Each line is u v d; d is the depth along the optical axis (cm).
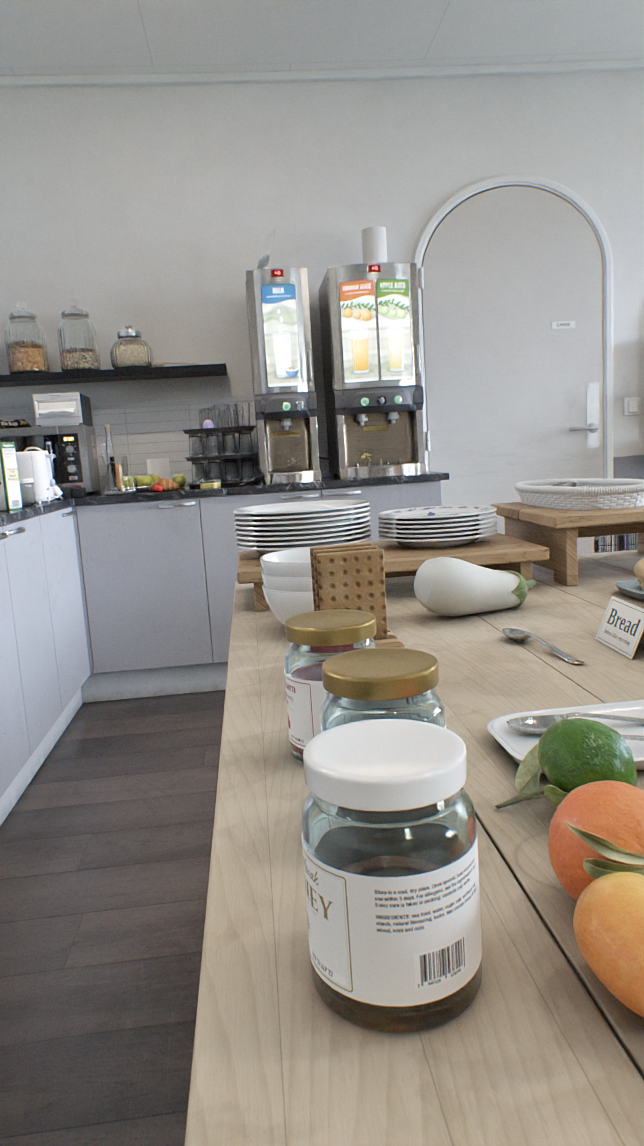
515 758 51.9
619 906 29.2
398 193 364.9
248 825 47.0
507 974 32.6
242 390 371.1
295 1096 27.2
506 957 33.7
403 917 28.8
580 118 367.7
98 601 319.6
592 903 30.0
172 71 344.4
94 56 328.4
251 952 35.1
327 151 359.5
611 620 82.1
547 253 373.8
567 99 365.9
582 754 42.9
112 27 307.9
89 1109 123.1
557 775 43.6
